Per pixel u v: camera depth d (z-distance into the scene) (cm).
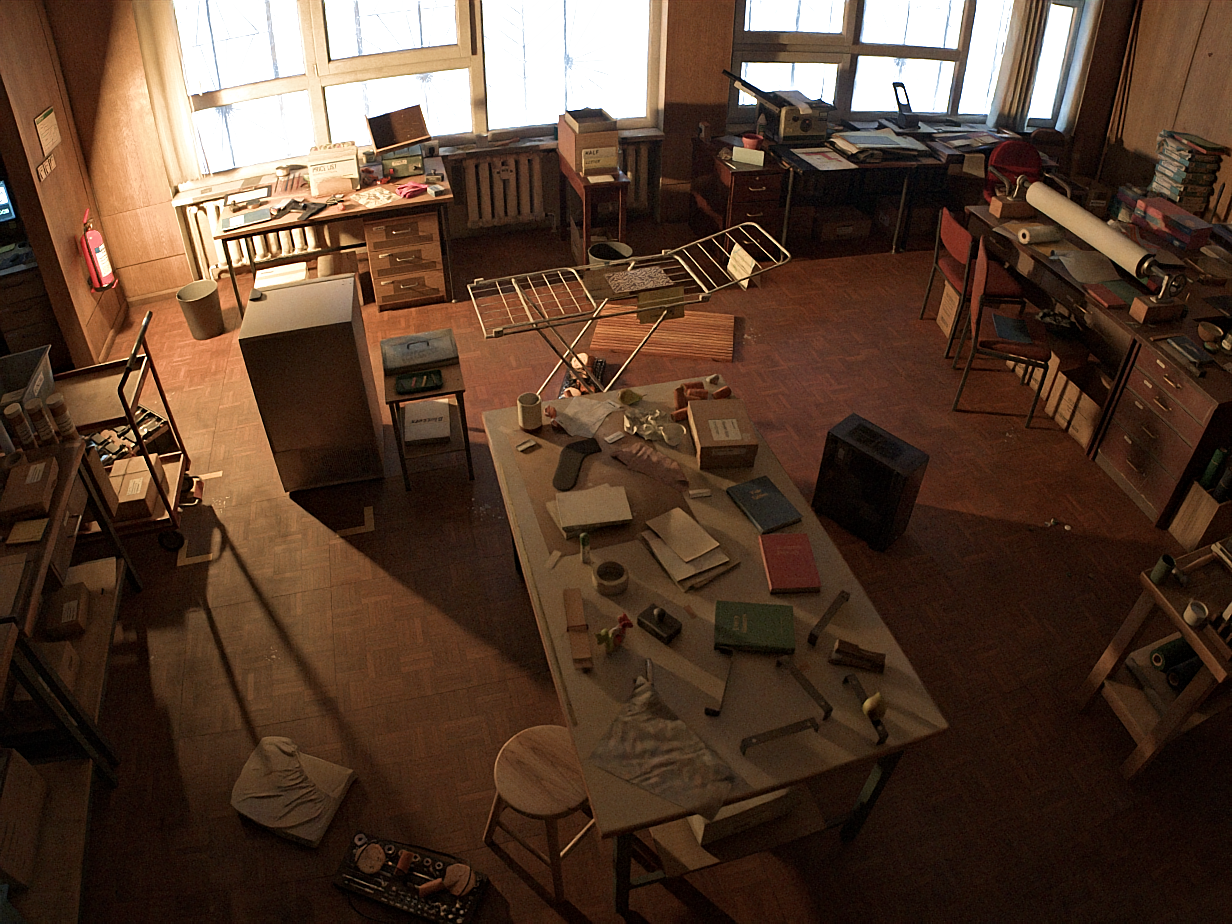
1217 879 218.5
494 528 349.0
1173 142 526.8
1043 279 402.1
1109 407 374.4
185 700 274.7
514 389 427.8
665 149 556.8
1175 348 333.8
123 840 228.7
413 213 456.1
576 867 236.1
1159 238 446.6
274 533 343.3
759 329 479.1
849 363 453.4
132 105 422.6
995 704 280.9
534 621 310.9
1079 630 306.4
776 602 221.6
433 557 335.3
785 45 538.3
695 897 228.9
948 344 455.1
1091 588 324.0
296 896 222.3
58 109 387.7
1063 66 604.1
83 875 200.1
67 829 208.0
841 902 226.3
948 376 446.7
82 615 269.5
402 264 472.6
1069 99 600.4
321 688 283.4
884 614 315.0
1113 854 230.7
